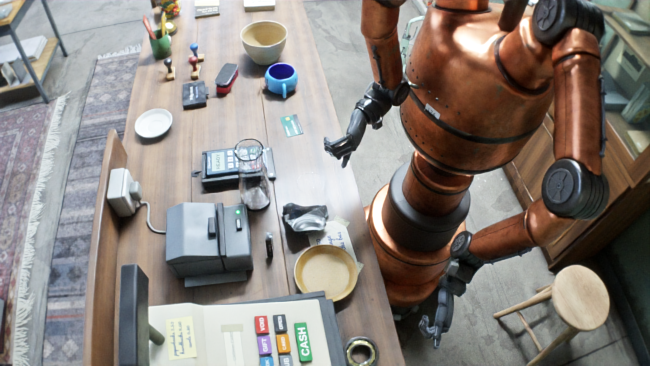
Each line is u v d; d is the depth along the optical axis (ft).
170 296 2.931
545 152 6.221
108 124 7.950
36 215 6.568
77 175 7.143
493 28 2.806
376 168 7.594
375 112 2.956
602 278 6.359
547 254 6.521
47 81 8.782
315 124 4.042
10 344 5.114
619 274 6.002
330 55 9.556
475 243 2.608
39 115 8.062
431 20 2.897
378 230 4.954
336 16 10.639
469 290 6.223
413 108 3.269
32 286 5.762
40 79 7.941
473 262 2.707
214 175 3.482
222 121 4.012
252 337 2.304
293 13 5.258
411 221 4.412
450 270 2.510
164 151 3.755
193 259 2.791
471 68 2.624
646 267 5.358
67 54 9.357
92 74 8.931
